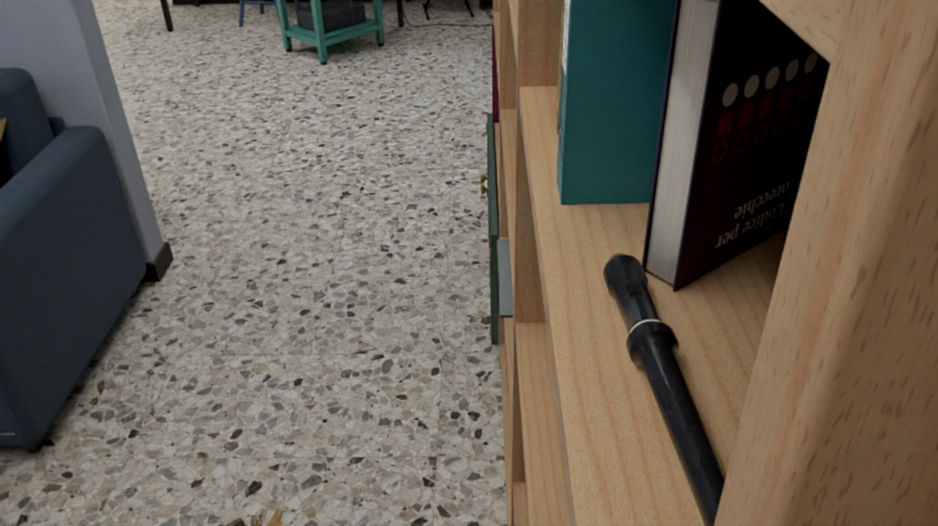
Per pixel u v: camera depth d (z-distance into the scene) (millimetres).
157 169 3327
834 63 95
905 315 93
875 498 112
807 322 104
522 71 893
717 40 453
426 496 1833
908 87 79
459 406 2082
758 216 586
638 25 578
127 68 4424
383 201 3041
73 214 2084
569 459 429
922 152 80
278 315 2439
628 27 579
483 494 1834
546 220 646
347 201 3048
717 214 545
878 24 84
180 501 1839
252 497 1843
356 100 3931
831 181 96
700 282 566
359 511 1802
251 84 4159
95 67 2215
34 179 1962
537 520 822
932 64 76
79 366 2104
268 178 3231
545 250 607
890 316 93
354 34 4457
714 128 493
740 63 478
